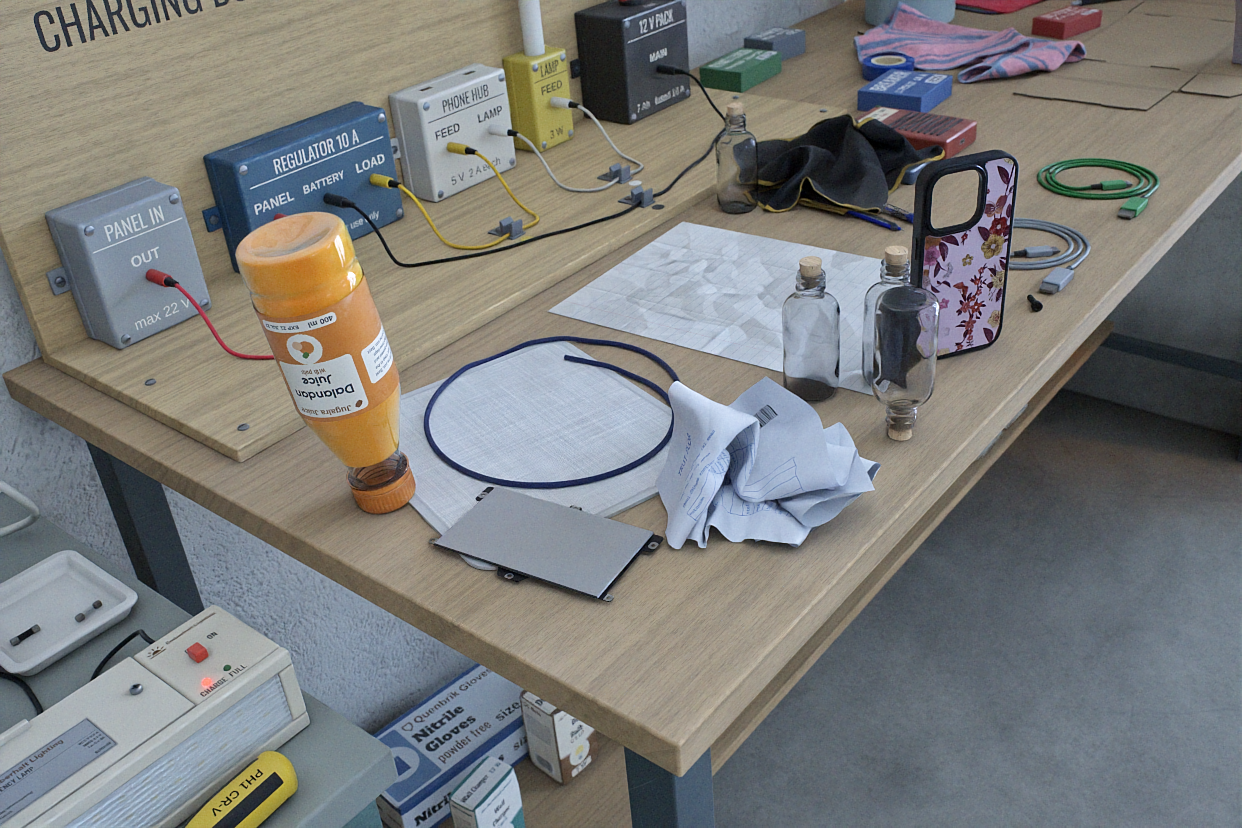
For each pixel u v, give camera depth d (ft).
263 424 2.724
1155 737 5.316
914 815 5.054
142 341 3.146
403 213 3.756
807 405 2.316
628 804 4.399
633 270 3.381
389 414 2.310
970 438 2.527
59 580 2.859
